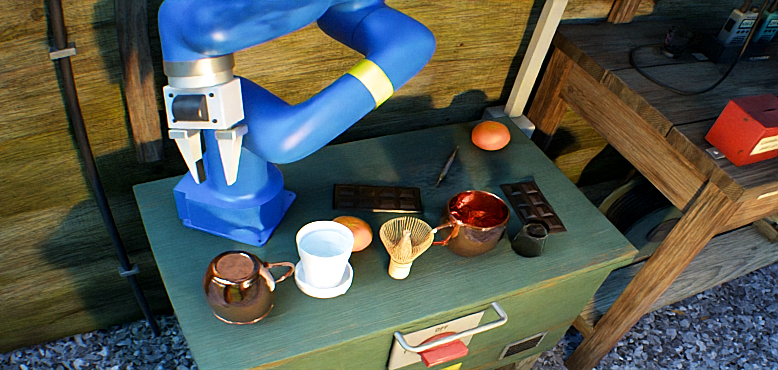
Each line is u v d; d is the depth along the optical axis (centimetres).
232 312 76.8
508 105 128.1
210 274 74.6
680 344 171.5
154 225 88.0
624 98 110.2
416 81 117.9
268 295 78.7
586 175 180.2
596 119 121.9
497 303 96.1
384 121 122.0
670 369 164.8
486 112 130.7
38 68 72.9
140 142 91.8
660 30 128.5
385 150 111.5
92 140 89.2
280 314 83.4
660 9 133.1
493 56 120.7
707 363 169.0
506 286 96.3
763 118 94.1
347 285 87.9
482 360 122.1
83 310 121.0
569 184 116.3
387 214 101.0
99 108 84.5
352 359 92.5
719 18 141.8
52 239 99.7
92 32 74.4
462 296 93.1
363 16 77.7
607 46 117.6
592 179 183.5
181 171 104.9
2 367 115.8
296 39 95.5
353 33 78.4
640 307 129.2
